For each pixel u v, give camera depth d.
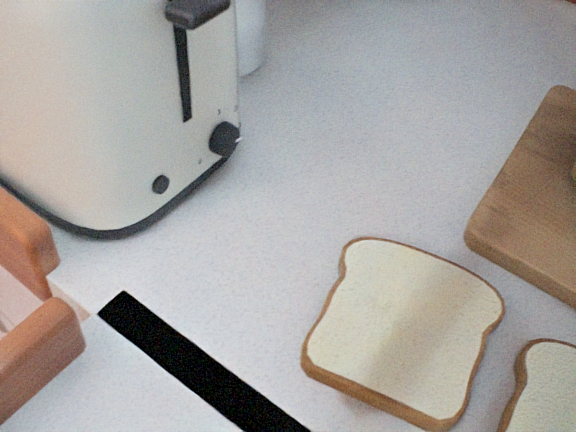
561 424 0.307
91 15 0.304
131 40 0.326
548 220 0.394
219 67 0.395
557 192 0.409
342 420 0.337
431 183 0.444
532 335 0.358
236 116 0.447
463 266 0.395
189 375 0.363
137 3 0.316
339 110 0.502
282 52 0.559
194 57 0.370
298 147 0.477
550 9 0.594
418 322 0.357
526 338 0.357
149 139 0.379
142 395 0.357
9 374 0.332
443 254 0.403
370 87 0.519
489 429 0.324
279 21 0.594
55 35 0.308
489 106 0.496
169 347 0.375
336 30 0.579
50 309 0.351
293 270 0.404
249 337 0.376
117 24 0.314
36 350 0.340
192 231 0.432
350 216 0.430
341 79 0.529
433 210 0.428
